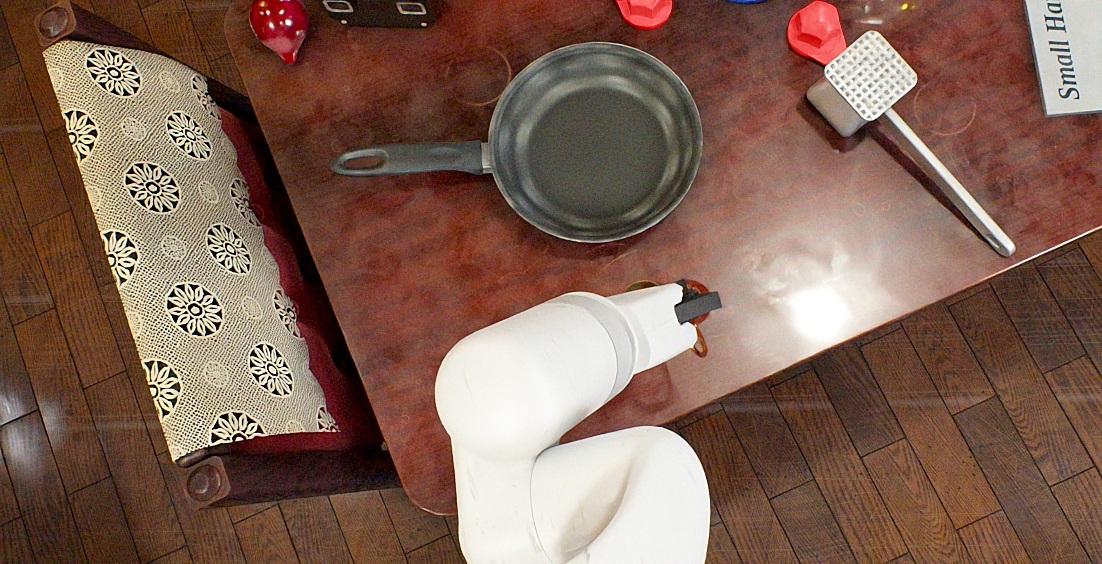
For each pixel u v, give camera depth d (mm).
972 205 977
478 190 1049
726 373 988
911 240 1005
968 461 1569
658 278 1014
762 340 993
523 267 1027
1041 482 1555
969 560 1537
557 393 556
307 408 950
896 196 1016
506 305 1019
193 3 1848
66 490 1660
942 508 1556
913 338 1618
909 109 1036
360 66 1091
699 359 993
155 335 862
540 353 559
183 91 1015
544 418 553
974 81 1038
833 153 1031
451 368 566
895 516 1559
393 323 1023
